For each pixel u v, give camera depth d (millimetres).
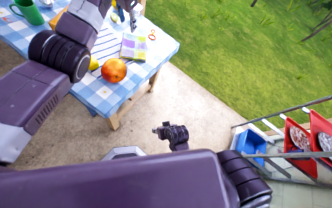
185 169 140
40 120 230
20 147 206
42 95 216
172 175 134
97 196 109
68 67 259
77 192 106
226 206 137
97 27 311
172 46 933
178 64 1934
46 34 245
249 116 1923
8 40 602
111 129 1265
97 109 593
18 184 100
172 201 124
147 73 762
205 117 1671
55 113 1179
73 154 1091
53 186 104
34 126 219
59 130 1133
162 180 129
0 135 169
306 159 873
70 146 1108
